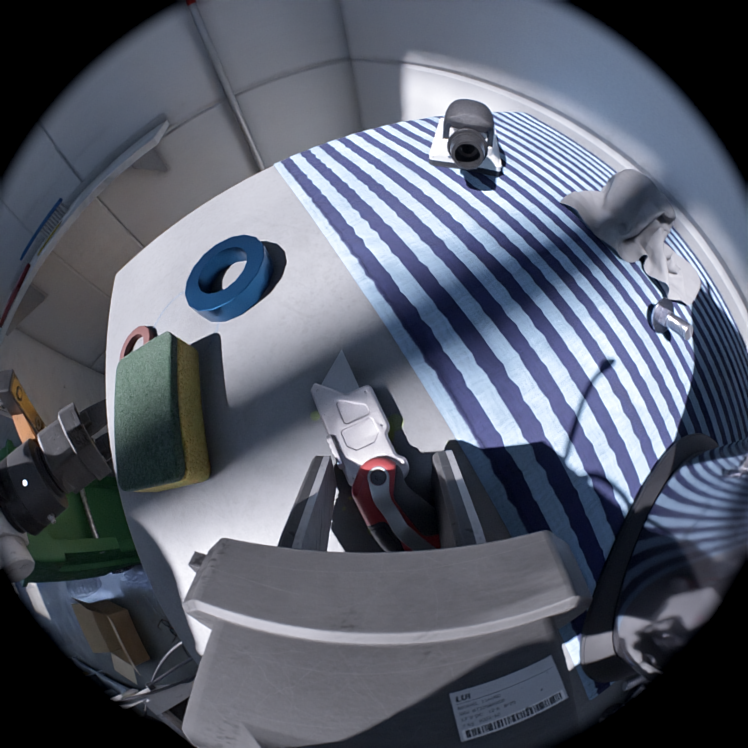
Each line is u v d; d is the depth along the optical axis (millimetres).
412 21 243
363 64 494
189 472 122
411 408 144
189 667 611
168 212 721
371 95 604
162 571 121
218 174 720
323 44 424
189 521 133
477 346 149
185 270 205
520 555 51
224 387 160
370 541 123
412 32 278
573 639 79
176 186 658
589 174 205
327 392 137
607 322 145
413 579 50
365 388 136
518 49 174
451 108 157
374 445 126
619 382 130
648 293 147
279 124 664
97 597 727
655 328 133
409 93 478
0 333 267
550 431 129
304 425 147
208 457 144
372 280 172
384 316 162
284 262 188
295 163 241
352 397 135
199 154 609
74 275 601
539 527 113
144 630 682
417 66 378
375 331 161
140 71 207
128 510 137
